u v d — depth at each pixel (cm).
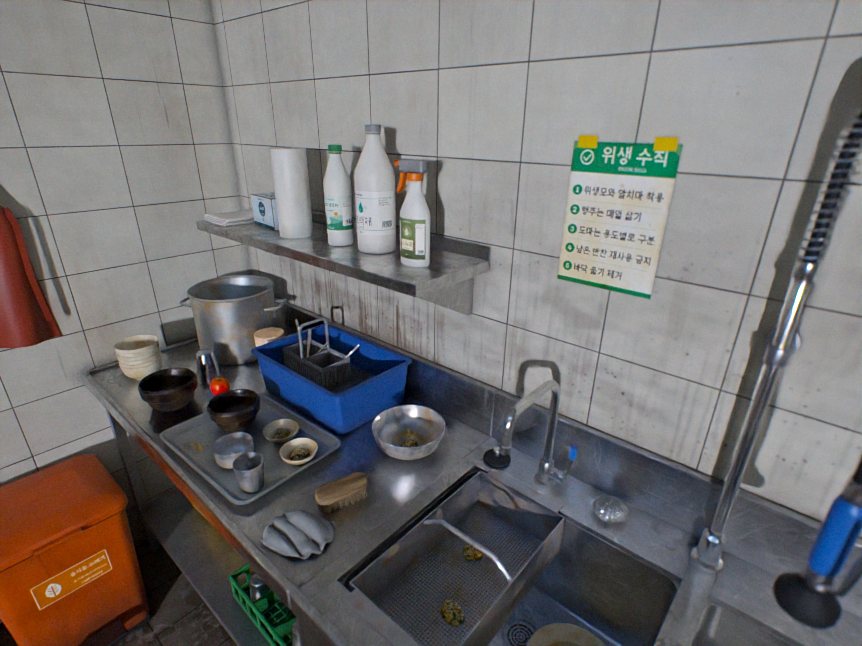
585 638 108.9
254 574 154.7
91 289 163.7
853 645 82.3
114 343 173.8
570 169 100.0
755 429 83.5
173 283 183.8
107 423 179.6
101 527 146.9
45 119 142.6
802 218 77.1
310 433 136.1
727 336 89.7
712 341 91.7
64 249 154.8
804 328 81.4
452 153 118.6
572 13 90.7
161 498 197.7
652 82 85.3
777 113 75.3
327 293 173.4
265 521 106.4
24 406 158.3
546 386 102.1
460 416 142.5
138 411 146.1
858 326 76.5
